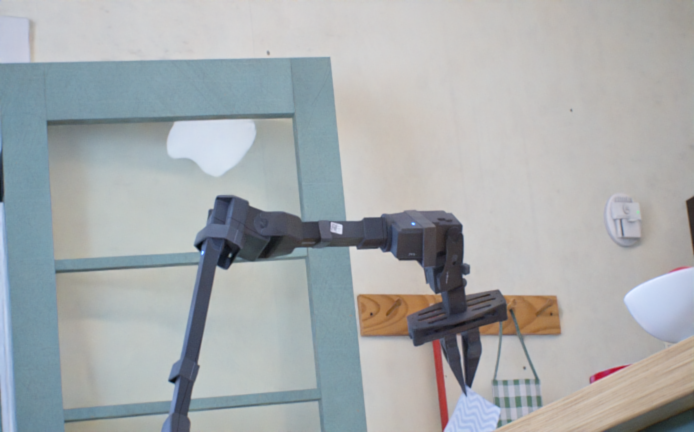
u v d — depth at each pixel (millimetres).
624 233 4829
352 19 4593
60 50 4136
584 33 4998
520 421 1931
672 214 4994
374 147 4526
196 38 4335
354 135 4503
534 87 4852
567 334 4692
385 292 4430
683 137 5092
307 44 4500
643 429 1816
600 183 4886
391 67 4619
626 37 5077
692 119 5129
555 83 4895
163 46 4282
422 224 2365
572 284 4744
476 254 4605
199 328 2249
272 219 2286
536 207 4748
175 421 2194
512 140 4764
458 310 2444
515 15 4883
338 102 4504
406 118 4601
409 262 4490
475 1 4822
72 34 4163
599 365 4721
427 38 4704
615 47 5045
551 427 1876
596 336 4741
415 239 2355
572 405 1841
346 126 4498
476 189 4660
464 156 4667
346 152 4477
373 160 4514
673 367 1689
